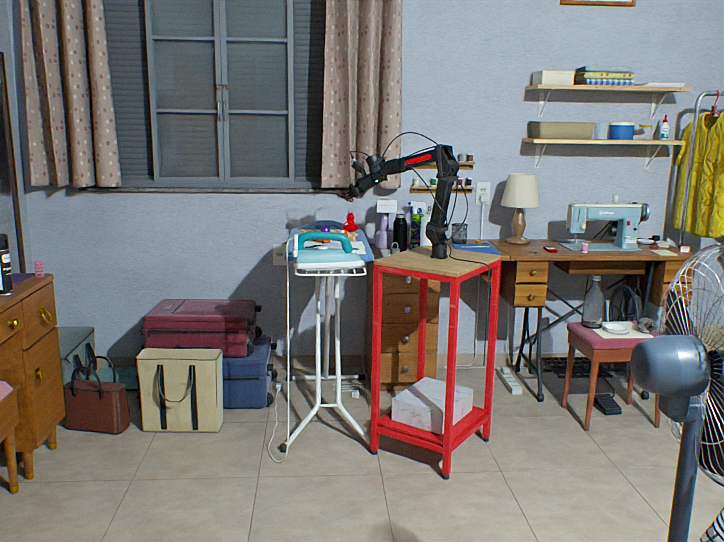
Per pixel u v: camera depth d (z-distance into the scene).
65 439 2.915
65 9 3.136
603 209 3.344
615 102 3.573
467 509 2.433
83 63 3.280
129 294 3.633
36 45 3.271
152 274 3.617
